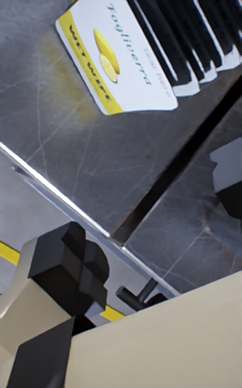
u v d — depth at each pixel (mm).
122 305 1249
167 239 295
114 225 286
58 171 275
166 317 73
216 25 188
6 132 266
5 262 1166
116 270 1238
